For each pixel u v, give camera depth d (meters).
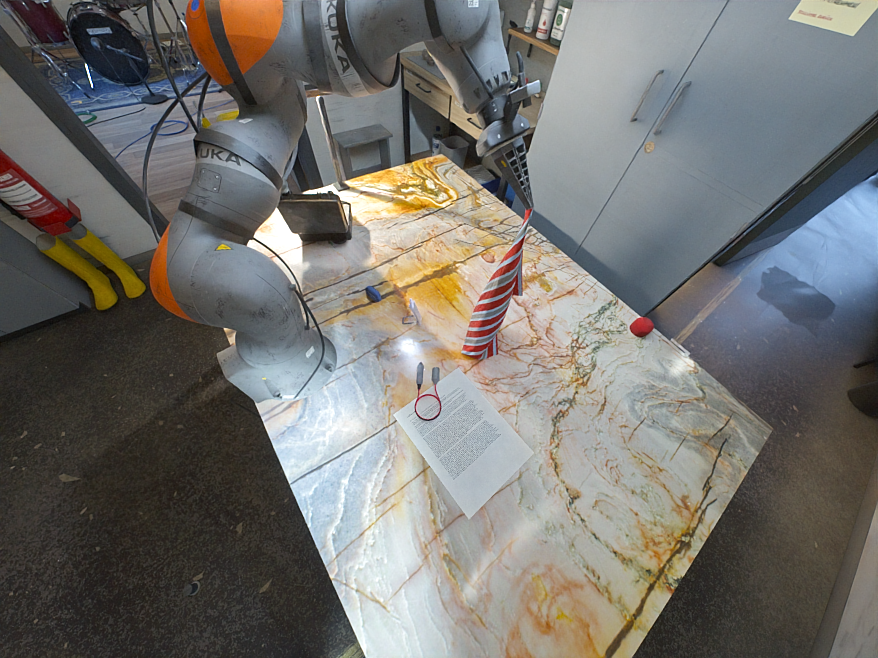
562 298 1.112
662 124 0.997
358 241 1.167
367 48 0.449
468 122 1.666
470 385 0.886
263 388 0.765
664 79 0.935
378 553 0.650
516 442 0.810
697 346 1.961
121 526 1.168
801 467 1.581
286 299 0.568
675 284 1.219
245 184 0.499
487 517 0.708
